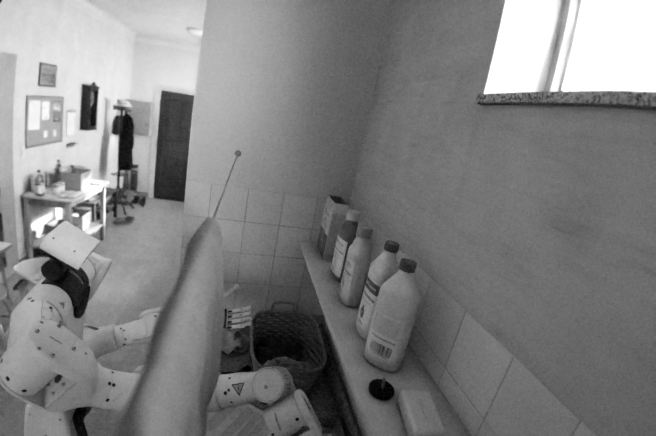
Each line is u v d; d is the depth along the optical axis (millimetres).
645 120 378
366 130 1425
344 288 1014
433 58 939
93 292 949
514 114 617
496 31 682
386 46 1310
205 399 407
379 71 1355
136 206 5732
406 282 717
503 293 596
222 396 731
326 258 1334
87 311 2794
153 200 6248
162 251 4263
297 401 714
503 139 640
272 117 1344
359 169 1451
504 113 644
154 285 3455
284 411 708
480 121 714
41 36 2880
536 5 673
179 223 5353
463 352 677
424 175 919
